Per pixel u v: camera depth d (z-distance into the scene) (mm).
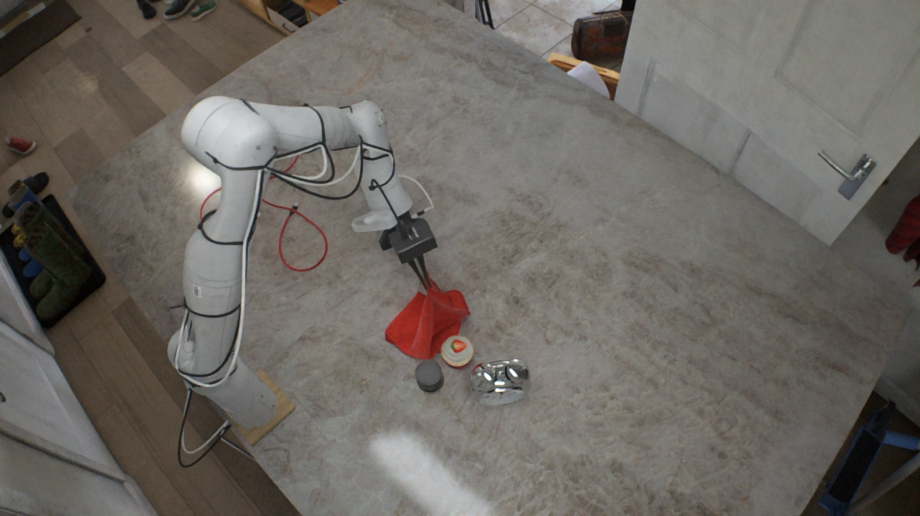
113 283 2395
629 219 1437
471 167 1529
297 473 1142
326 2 2635
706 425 1172
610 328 1291
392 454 1161
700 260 1373
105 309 2330
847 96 1298
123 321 2300
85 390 2144
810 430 1153
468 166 1531
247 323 1315
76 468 1610
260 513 1916
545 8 3254
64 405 1927
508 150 1556
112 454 2013
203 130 685
